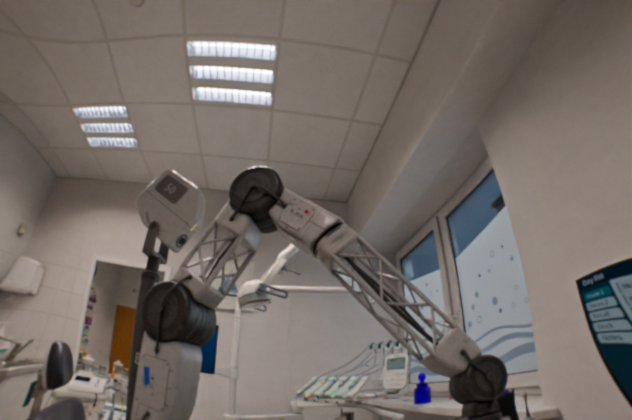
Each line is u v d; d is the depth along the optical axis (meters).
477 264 1.770
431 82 1.562
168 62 1.787
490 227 1.684
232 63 1.844
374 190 2.437
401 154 1.948
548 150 1.006
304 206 0.680
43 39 1.470
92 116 2.127
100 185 2.911
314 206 0.678
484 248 1.720
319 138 2.474
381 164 2.321
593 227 0.771
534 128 1.086
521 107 1.164
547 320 0.918
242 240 0.685
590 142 0.792
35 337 2.006
